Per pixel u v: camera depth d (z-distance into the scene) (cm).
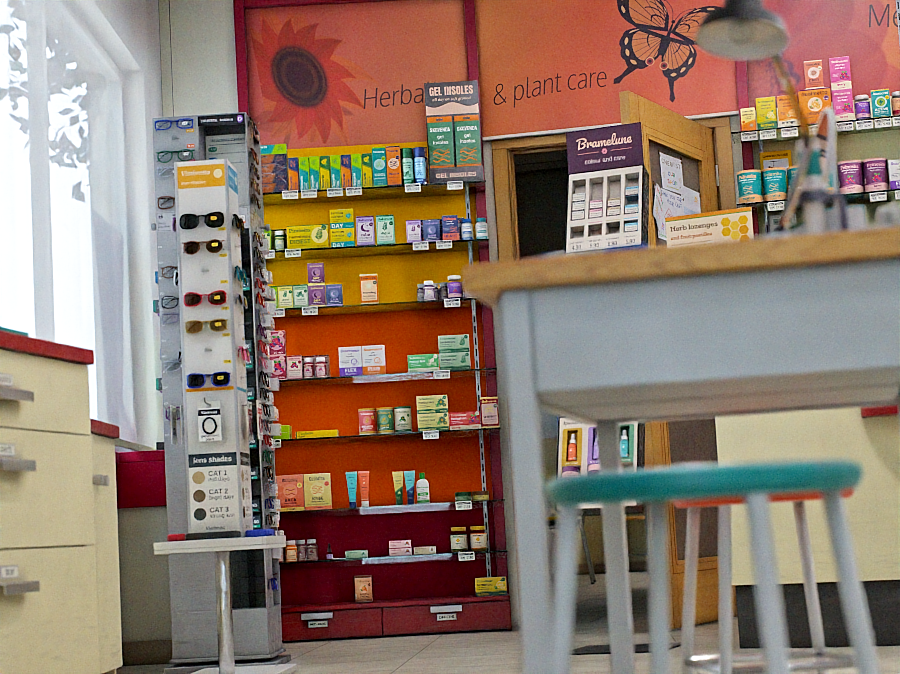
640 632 666.7
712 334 215.8
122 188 666.7
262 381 596.0
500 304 225.2
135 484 645.8
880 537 536.8
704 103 754.6
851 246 210.1
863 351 211.6
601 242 605.3
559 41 771.2
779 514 552.2
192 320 538.2
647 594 1004.4
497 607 724.8
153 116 747.5
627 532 1462.2
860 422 542.0
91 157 611.6
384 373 741.5
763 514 168.8
